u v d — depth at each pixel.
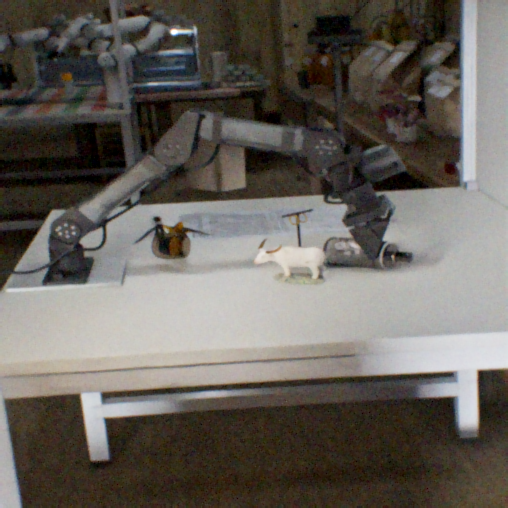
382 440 2.936
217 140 1.851
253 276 1.932
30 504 2.674
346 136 5.149
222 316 1.696
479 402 3.172
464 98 2.591
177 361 1.543
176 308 1.754
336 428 3.030
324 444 2.928
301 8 9.054
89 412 2.809
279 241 2.201
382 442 2.923
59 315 1.749
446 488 2.644
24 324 1.709
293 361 1.563
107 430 2.879
